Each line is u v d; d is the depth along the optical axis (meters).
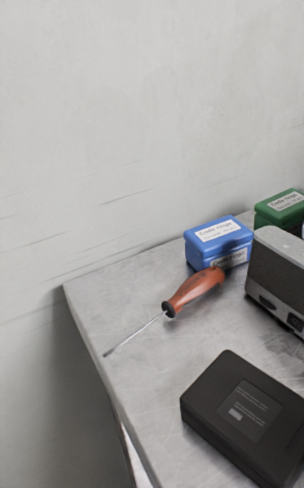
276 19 0.415
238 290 0.387
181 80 0.398
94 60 0.349
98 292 0.403
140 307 0.380
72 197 0.405
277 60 0.442
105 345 0.346
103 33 0.341
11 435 0.541
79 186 0.403
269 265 0.338
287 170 0.541
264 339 0.336
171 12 0.360
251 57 0.424
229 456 0.254
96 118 0.376
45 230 0.409
